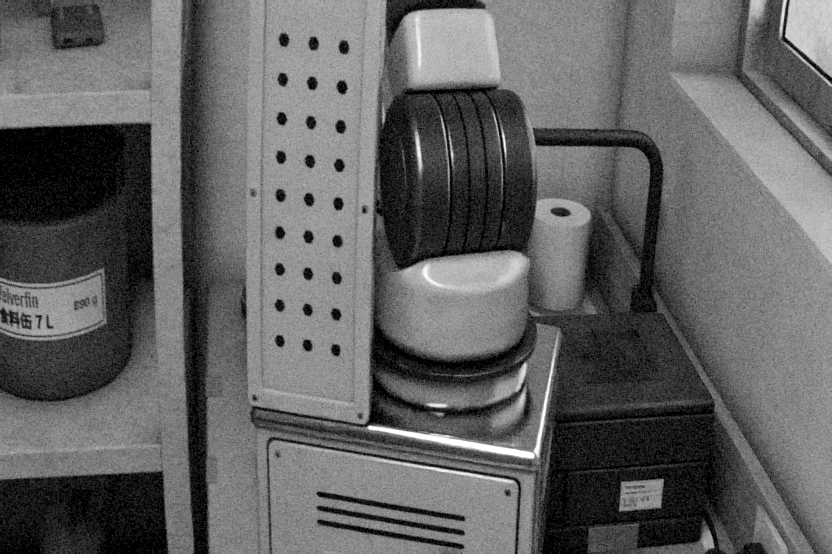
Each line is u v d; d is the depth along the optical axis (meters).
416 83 1.039
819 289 1.330
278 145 0.945
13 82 1.206
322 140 0.947
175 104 1.262
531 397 1.115
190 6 1.561
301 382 1.013
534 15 1.823
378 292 1.063
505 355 1.097
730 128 1.578
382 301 1.058
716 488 1.524
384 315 1.059
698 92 1.672
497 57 1.081
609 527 1.413
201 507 1.862
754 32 1.730
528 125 1.059
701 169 1.623
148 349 1.542
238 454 1.425
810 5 1.636
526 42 1.833
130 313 1.603
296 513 1.052
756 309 1.477
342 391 1.019
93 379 1.431
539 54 1.848
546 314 1.853
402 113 1.016
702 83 1.707
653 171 1.646
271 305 0.989
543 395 1.123
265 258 0.975
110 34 1.371
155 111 1.255
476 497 1.057
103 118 1.232
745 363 1.510
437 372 1.049
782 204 1.407
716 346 1.591
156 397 1.460
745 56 1.737
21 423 1.352
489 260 1.064
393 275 1.041
